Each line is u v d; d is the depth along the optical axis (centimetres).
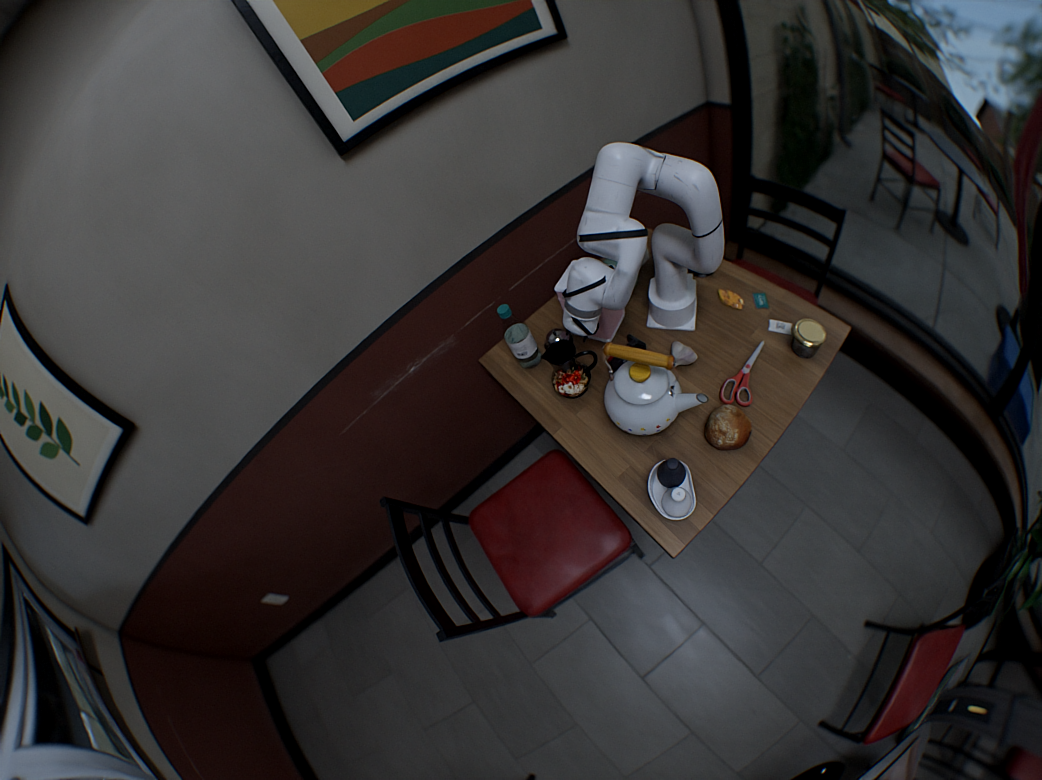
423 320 97.9
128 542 68.5
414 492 140.7
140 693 54.9
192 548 87.2
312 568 130.1
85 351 43.3
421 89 59.9
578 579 90.7
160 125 33.9
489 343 117.9
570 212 104.5
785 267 134.0
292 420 89.6
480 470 159.5
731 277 90.3
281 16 34.1
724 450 68.4
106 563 63.1
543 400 91.8
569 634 119.4
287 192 59.0
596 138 92.4
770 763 60.2
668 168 49.9
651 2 67.4
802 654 82.4
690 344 84.5
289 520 108.4
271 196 57.4
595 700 102.0
